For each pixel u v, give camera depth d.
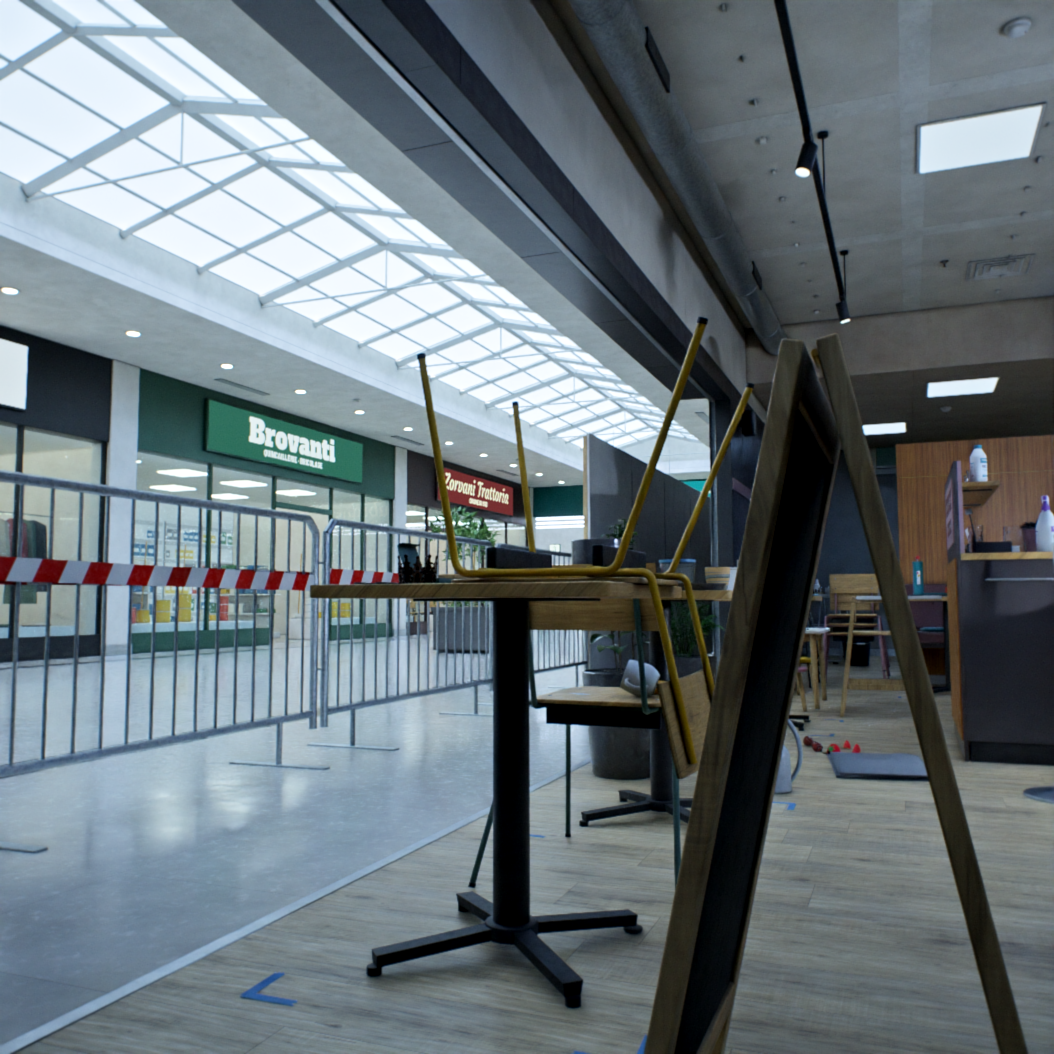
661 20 4.209
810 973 1.787
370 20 2.794
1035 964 1.828
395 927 2.050
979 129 5.158
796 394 0.827
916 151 5.440
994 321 8.161
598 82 4.708
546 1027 1.564
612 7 3.710
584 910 2.159
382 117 3.448
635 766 3.754
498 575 1.790
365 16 2.775
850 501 12.661
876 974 1.781
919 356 8.364
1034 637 4.093
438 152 3.717
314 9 2.821
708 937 0.971
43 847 2.710
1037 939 1.963
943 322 8.312
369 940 1.972
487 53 3.413
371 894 2.284
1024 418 10.620
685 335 6.432
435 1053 1.475
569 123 4.259
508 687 1.915
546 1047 1.493
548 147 3.987
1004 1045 0.718
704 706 1.899
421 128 3.529
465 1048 1.491
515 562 1.947
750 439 9.038
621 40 3.905
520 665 1.924
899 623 0.768
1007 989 0.720
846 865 2.521
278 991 1.713
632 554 1.969
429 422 1.844
